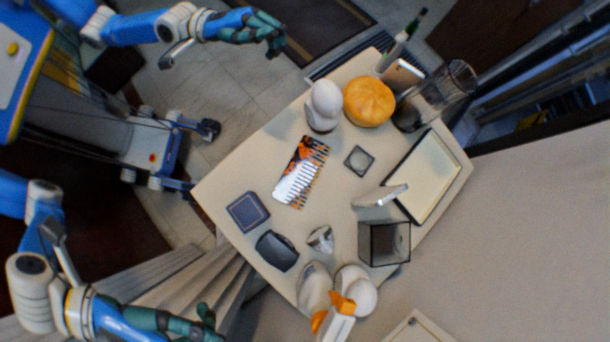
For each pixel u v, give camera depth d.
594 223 0.112
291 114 0.437
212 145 1.190
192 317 0.312
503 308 0.173
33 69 0.151
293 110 0.438
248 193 0.360
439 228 0.450
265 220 0.382
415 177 0.446
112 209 0.789
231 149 1.200
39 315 0.057
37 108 0.262
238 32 0.255
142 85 1.170
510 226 0.266
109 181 0.886
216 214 0.398
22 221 0.236
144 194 1.104
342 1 1.416
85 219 0.568
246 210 0.356
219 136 1.200
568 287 0.106
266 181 0.416
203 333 0.152
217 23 0.257
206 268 0.517
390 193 0.309
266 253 0.378
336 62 1.332
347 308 0.192
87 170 0.732
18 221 0.218
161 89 1.185
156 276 0.626
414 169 0.448
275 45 0.276
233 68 1.255
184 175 1.151
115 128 0.688
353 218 0.427
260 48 1.291
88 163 0.764
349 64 0.466
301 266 0.406
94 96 0.951
